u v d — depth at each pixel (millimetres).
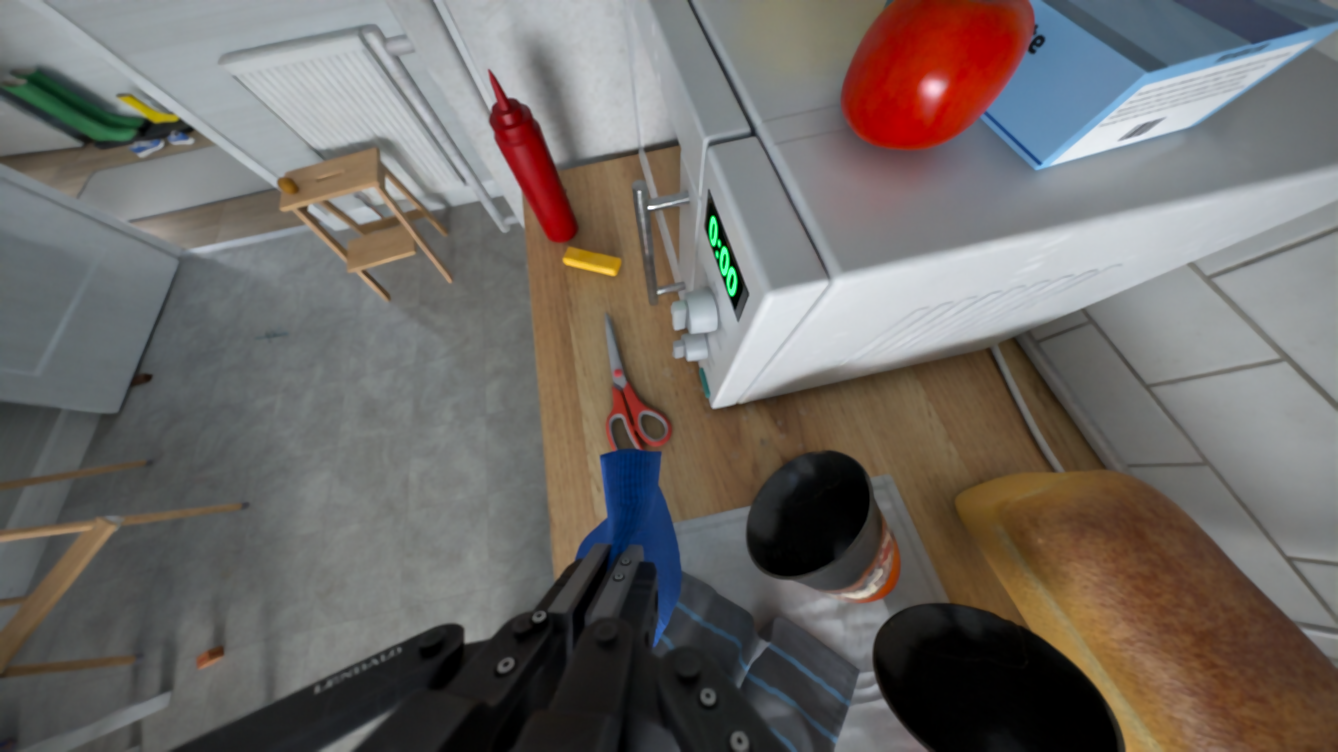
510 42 406
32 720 1074
